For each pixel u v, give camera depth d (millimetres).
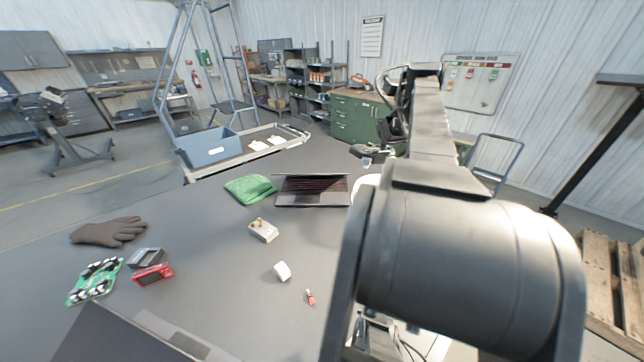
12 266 713
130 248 769
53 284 655
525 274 65
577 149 2004
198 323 554
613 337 1164
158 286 643
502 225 74
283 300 600
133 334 401
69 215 2253
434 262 72
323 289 624
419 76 335
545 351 66
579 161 2027
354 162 1293
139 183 2768
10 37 3464
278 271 627
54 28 3887
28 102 2662
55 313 581
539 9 1827
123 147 3825
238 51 5827
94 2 4069
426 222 78
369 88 3208
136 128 4750
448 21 2339
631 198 1874
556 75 1912
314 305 586
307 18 3893
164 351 377
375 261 79
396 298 77
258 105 6332
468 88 2435
